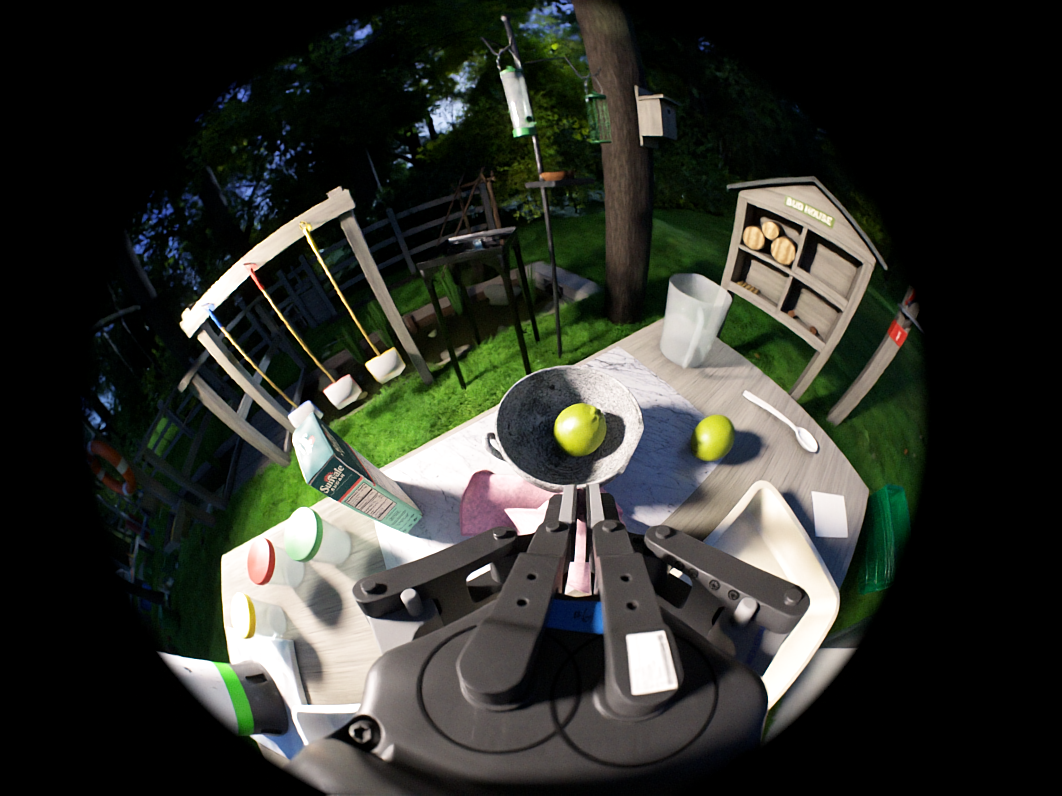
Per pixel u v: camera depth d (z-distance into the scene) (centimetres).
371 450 132.7
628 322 158.8
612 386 28.3
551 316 185.6
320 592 24.5
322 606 23.0
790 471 21.4
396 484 32.5
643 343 43.7
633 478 28.8
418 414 148.9
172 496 75.9
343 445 23.7
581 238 316.7
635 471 29.3
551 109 383.7
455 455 36.2
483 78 265.4
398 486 32.4
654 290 185.7
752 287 76.2
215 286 54.1
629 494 27.6
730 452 26.8
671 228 343.4
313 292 281.3
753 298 69.8
